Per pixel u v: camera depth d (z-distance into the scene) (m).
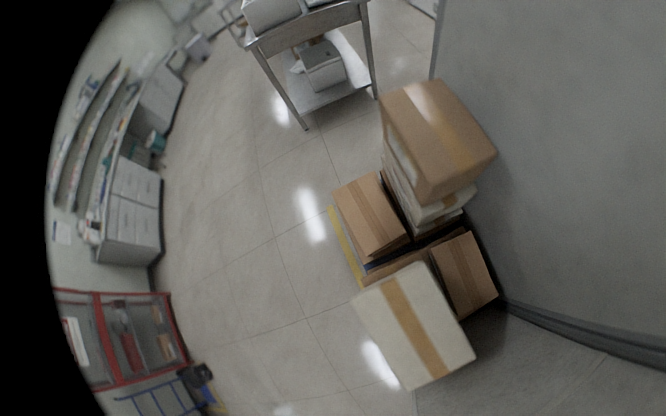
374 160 1.379
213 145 1.453
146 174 1.040
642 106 0.114
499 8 0.237
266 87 1.588
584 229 0.328
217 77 1.736
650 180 0.145
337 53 1.088
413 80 1.551
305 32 0.738
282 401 0.980
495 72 0.373
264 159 1.395
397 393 1.040
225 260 1.219
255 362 1.050
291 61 1.407
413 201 0.624
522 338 0.613
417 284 0.484
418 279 0.487
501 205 0.641
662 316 0.122
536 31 0.211
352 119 1.457
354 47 1.683
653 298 0.153
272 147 1.417
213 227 1.274
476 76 0.440
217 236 1.259
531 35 0.226
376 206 0.847
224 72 1.746
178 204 1.322
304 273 1.216
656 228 0.148
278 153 1.404
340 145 1.407
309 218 1.293
